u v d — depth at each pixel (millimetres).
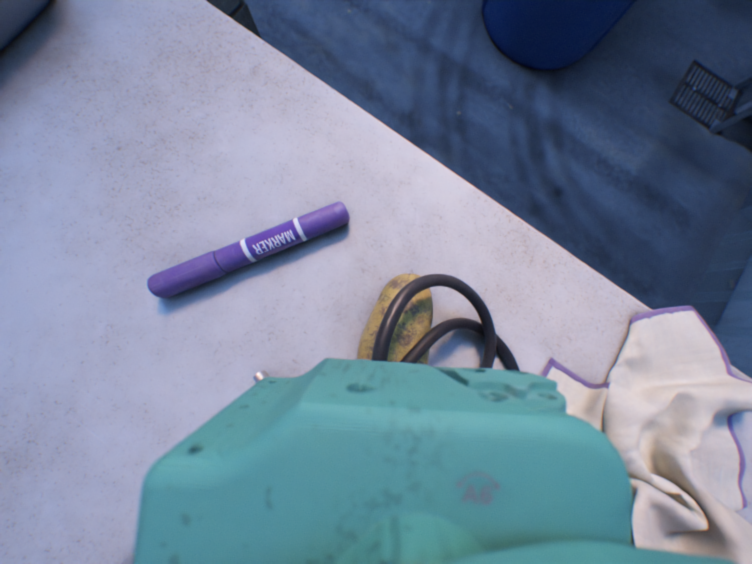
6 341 170
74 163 187
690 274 1169
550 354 192
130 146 191
